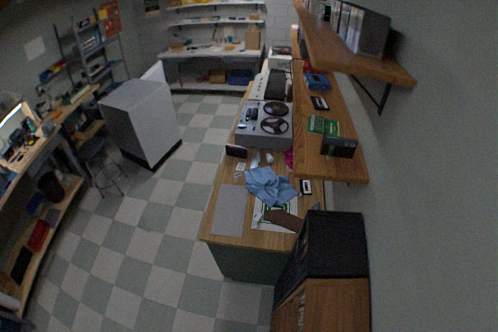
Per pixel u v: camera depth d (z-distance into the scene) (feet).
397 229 1.334
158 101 6.463
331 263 1.650
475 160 0.667
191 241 5.690
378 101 1.879
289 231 3.220
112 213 6.127
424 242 0.984
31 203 4.754
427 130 1.099
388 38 1.567
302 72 3.652
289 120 4.575
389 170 1.599
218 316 4.264
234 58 9.348
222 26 10.218
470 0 0.508
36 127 4.795
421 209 1.088
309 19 2.479
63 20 5.197
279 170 4.103
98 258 4.963
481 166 0.622
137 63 11.403
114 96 6.164
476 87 0.637
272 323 3.640
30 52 4.189
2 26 2.536
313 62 1.275
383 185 1.678
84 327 3.376
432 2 0.836
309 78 3.238
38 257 3.926
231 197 3.665
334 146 2.054
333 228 1.891
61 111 5.203
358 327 1.226
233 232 3.207
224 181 3.906
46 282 3.936
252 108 4.884
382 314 1.178
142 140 6.340
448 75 0.850
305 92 3.134
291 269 2.634
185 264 5.195
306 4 3.811
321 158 2.161
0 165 3.101
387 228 1.486
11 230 3.987
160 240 5.638
